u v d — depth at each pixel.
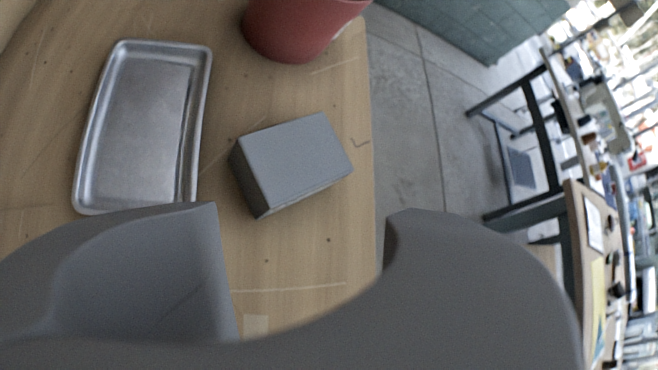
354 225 0.366
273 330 0.281
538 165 2.592
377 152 1.592
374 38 1.917
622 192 2.111
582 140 1.255
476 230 0.058
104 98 0.258
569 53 5.289
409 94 1.881
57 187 0.211
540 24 2.028
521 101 2.870
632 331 2.810
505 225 1.292
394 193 1.560
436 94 2.032
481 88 2.432
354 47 0.471
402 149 1.687
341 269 0.340
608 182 1.487
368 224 0.376
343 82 0.433
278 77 0.382
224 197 0.304
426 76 2.057
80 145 0.221
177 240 0.066
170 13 0.332
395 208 1.532
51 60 0.229
